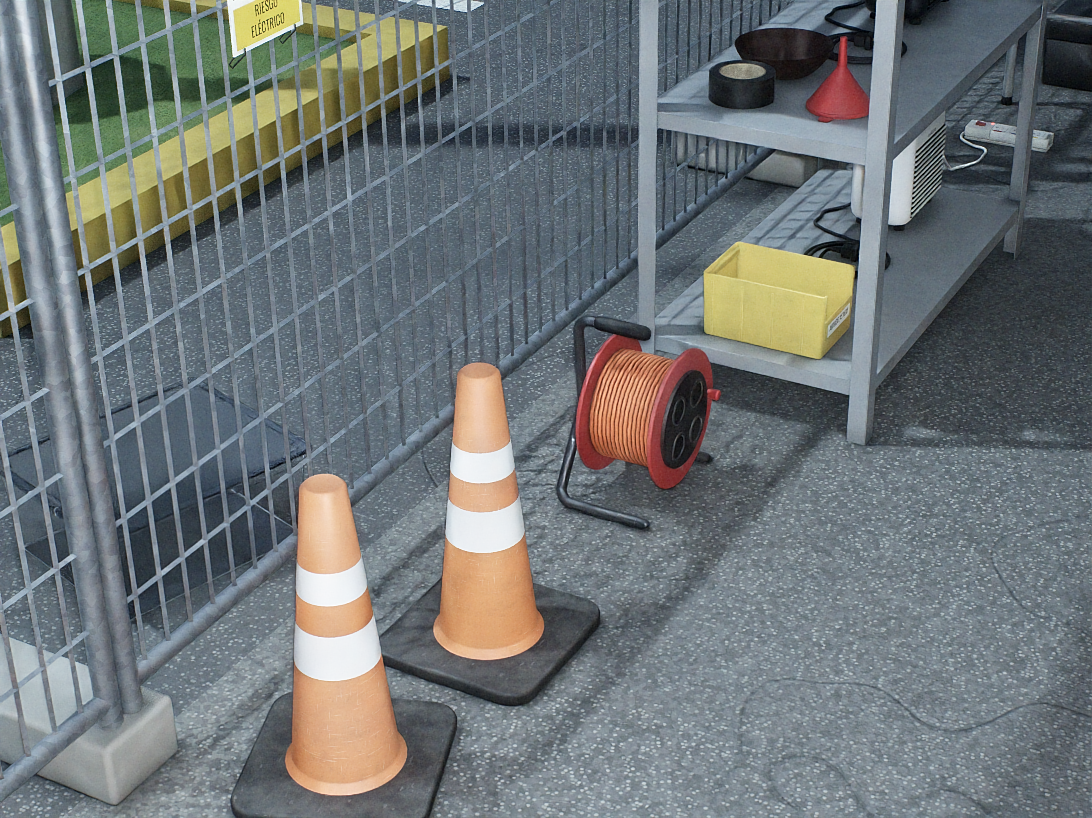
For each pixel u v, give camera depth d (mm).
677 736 2715
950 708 2759
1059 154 4561
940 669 2839
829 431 3448
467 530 2769
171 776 2657
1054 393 3556
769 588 3026
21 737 2632
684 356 3138
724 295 3463
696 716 2753
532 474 3336
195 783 2644
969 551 3108
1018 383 3591
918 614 2960
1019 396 3548
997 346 3721
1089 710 2750
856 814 2568
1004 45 3617
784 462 3358
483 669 2820
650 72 3281
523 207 3299
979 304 3879
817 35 3505
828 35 3647
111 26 2284
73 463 2386
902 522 3185
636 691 2805
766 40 3530
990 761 2657
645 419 3125
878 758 2666
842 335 3510
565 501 3230
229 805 2603
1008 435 3426
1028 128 3913
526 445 3422
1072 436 3419
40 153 2217
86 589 2474
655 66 3271
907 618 2951
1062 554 3096
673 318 3581
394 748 2624
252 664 2876
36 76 2174
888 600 2993
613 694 2800
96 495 2445
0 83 2139
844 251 3781
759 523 3190
